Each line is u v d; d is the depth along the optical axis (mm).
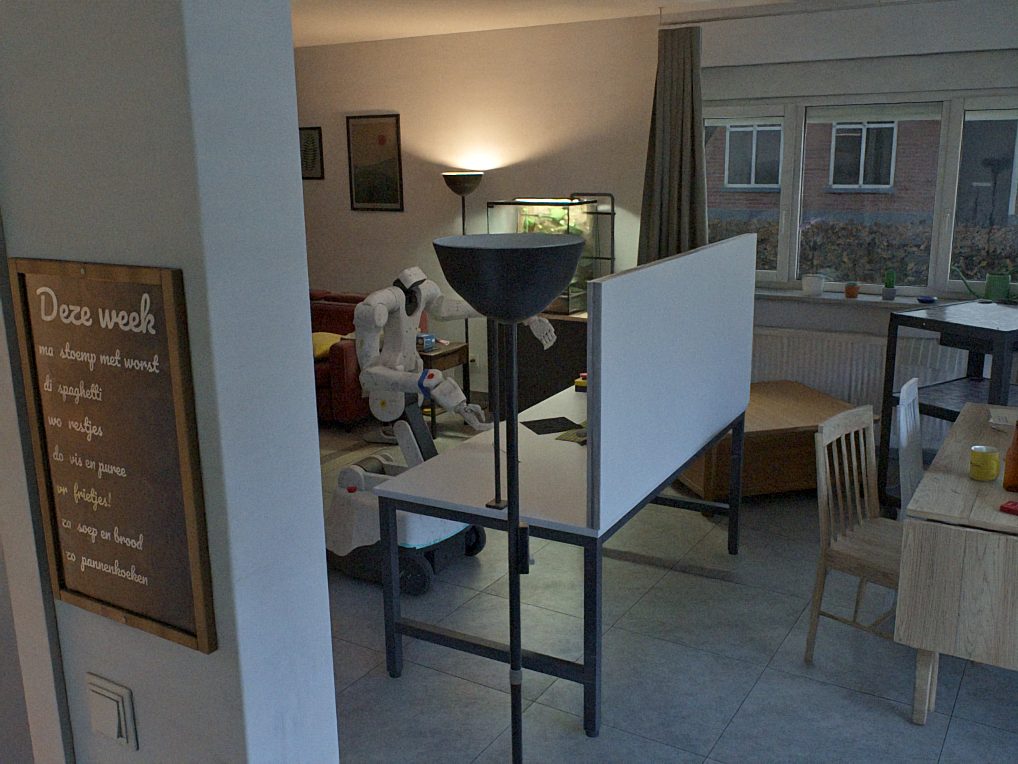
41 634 1190
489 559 4373
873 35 5249
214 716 1062
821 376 5668
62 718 1214
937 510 2851
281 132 988
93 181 983
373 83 7059
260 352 996
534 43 6317
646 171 5786
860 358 5529
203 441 976
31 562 1167
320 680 1134
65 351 1053
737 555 4371
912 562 2875
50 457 1110
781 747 2975
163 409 985
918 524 2843
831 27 5352
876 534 3428
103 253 998
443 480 3309
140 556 1058
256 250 976
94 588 1118
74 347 1043
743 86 5738
